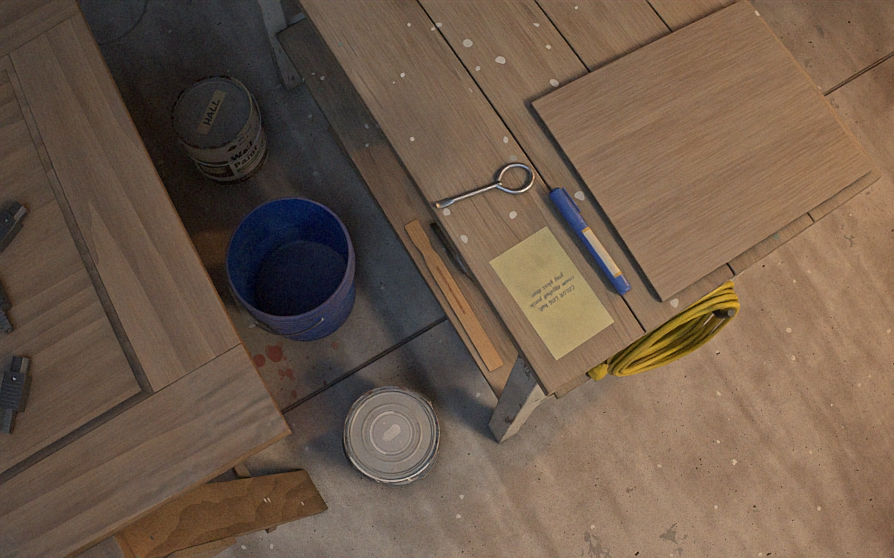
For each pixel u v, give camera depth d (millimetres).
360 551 1576
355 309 1714
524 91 963
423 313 1713
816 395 1672
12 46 1054
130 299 953
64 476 893
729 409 1663
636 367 1296
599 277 900
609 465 1629
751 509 1604
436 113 954
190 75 1868
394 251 1750
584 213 921
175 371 930
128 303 952
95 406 926
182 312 950
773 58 975
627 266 904
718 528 1594
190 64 1876
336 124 1583
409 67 971
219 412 918
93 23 1911
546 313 888
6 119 1033
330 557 1572
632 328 884
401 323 1707
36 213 994
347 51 976
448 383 1673
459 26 988
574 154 931
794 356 1696
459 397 1665
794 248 1765
